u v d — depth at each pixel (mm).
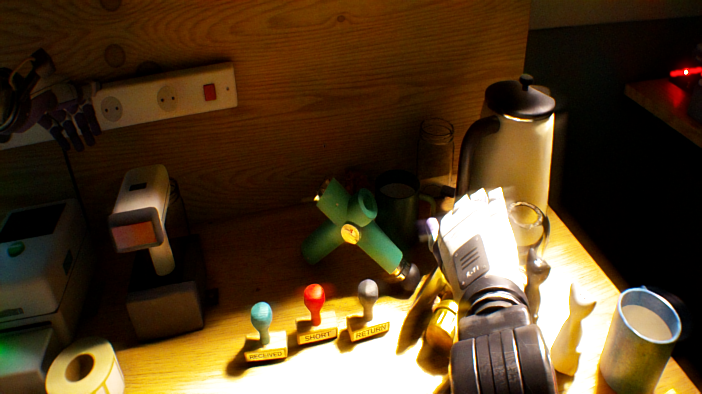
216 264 807
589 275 739
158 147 814
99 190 823
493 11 839
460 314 380
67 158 746
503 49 878
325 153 894
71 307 684
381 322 665
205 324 705
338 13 782
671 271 1344
